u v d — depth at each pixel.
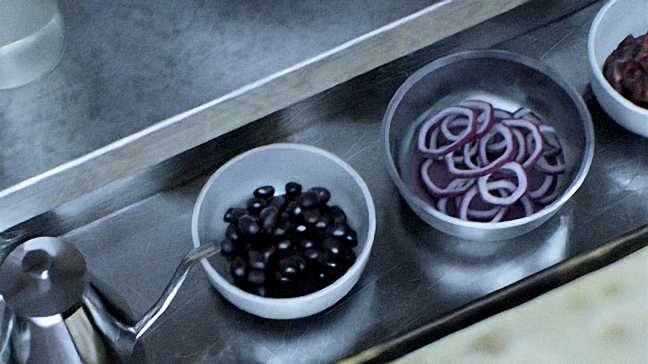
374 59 0.815
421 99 1.279
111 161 0.792
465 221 1.195
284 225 1.241
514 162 1.232
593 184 1.263
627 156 1.271
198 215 1.227
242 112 0.805
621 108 1.236
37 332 1.125
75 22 0.820
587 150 1.210
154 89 0.795
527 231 1.222
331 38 0.797
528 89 1.273
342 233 1.236
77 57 0.810
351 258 1.234
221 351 1.234
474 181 1.248
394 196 1.279
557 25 1.336
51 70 0.808
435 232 1.260
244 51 0.799
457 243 1.253
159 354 1.240
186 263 1.104
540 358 1.178
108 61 0.807
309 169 1.262
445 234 1.258
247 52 0.799
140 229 1.293
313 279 1.241
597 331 1.183
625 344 1.175
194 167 1.296
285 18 0.806
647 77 1.265
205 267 1.204
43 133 0.791
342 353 1.221
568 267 1.213
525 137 1.254
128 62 0.805
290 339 1.232
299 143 1.313
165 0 0.820
